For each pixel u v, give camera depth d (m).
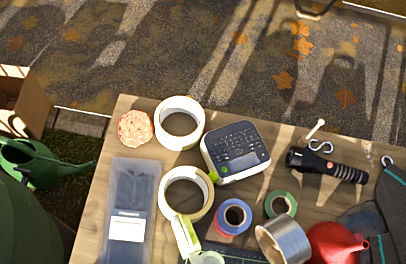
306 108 1.677
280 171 0.670
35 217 0.775
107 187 0.629
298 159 0.635
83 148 1.497
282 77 1.742
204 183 0.605
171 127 0.692
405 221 0.631
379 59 1.861
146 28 1.814
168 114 0.699
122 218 0.594
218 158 0.615
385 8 2.054
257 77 1.732
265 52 1.806
